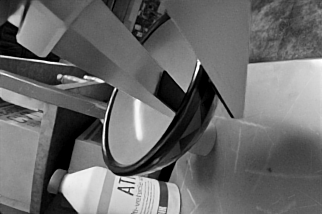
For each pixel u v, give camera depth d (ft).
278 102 0.448
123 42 0.195
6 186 1.304
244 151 0.521
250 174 0.464
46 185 1.357
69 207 1.535
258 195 0.410
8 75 0.989
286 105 0.418
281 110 0.429
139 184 0.831
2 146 1.248
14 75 1.037
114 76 0.204
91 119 2.465
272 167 0.400
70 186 0.744
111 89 3.504
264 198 0.389
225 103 0.211
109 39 0.177
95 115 1.115
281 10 4.081
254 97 0.555
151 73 0.232
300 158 0.336
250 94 0.580
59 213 1.547
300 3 3.457
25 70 2.080
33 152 1.298
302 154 0.334
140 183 0.840
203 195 0.659
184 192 0.830
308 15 3.170
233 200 0.491
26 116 1.485
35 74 2.336
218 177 0.606
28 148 1.289
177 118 0.208
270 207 0.363
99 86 2.320
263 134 0.467
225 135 0.653
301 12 3.383
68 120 1.491
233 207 0.480
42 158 1.238
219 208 0.539
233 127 0.619
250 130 0.525
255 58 4.704
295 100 0.395
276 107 0.450
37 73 2.378
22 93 1.020
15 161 1.284
